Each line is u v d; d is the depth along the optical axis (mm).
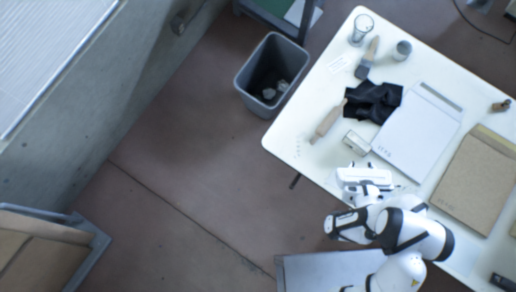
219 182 2785
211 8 2849
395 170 1921
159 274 2665
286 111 1970
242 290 2653
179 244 2703
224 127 2859
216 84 2918
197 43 2976
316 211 2755
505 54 2988
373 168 1794
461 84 2006
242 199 2765
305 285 1790
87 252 2641
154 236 2711
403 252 1279
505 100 1918
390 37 2049
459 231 1871
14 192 2109
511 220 1883
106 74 2205
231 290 2652
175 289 2649
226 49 2970
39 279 2338
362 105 1969
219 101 2894
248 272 2674
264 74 2928
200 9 2681
